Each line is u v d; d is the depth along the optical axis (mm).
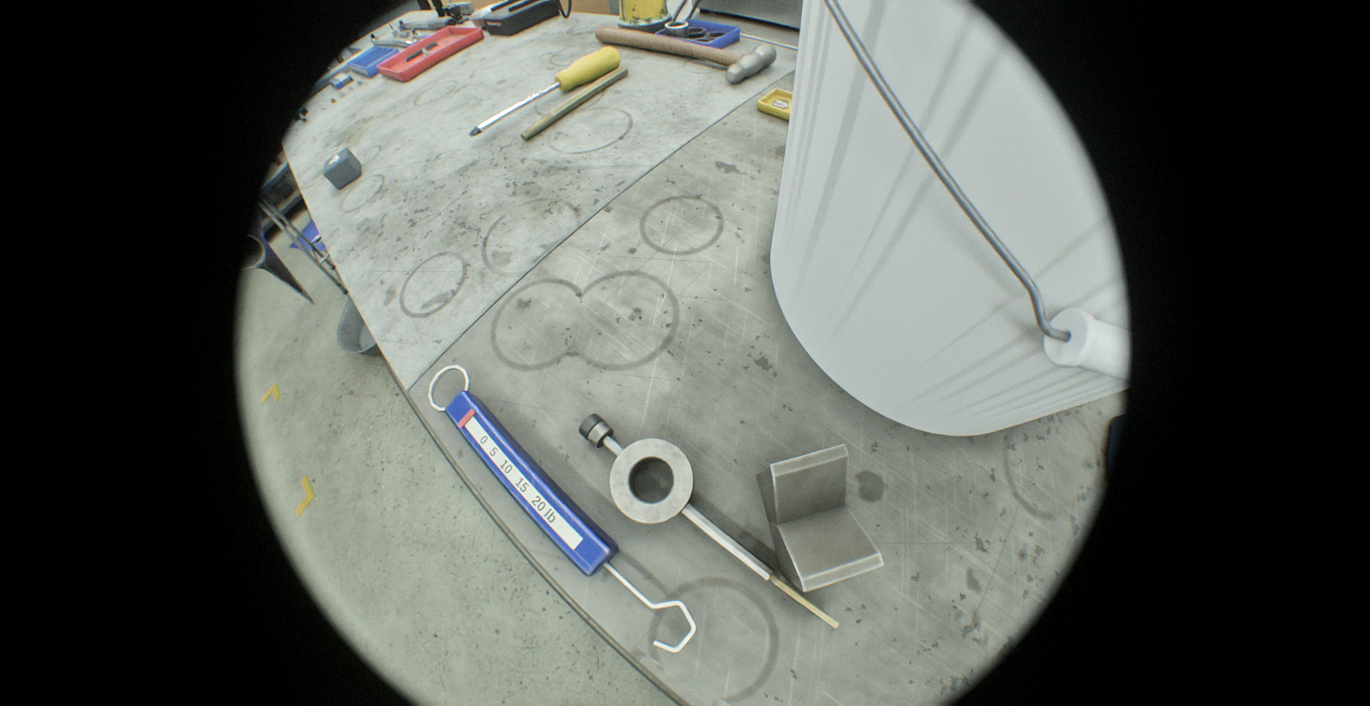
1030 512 174
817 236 165
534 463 205
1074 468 181
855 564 136
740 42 487
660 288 269
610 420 225
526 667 811
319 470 1101
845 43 95
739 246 283
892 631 156
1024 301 91
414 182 374
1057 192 64
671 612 172
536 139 384
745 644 162
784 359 236
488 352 254
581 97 405
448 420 231
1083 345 70
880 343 163
